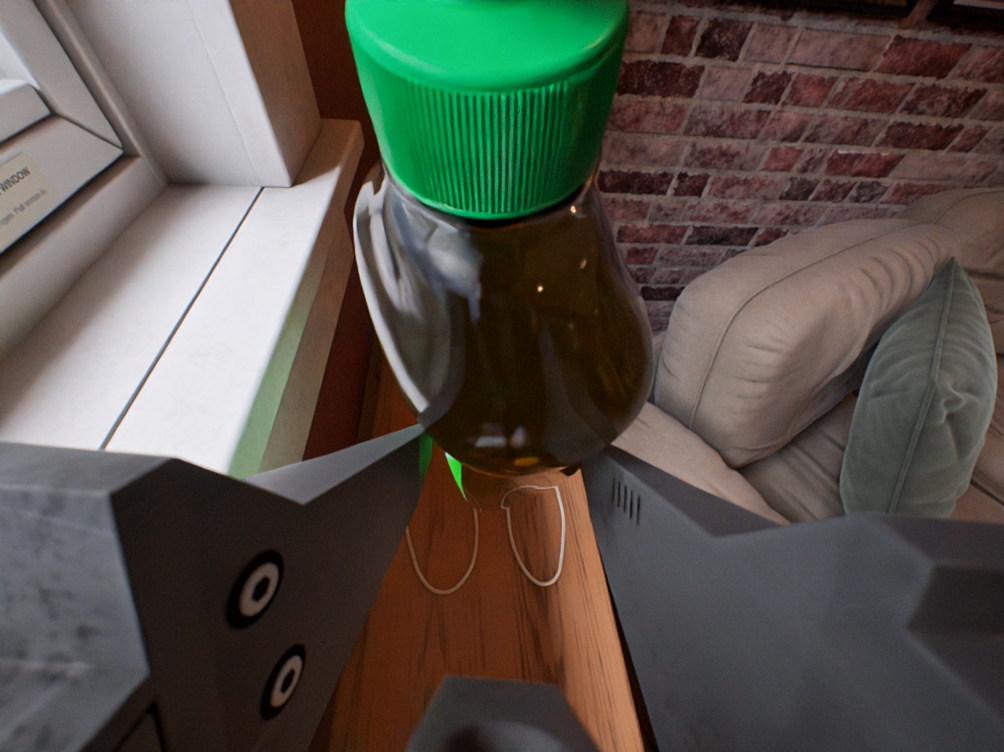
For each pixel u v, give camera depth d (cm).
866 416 66.1
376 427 48.3
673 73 85.1
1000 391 112.3
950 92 93.0
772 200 111.5
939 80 91.2
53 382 14.9
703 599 5.4
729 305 61.8
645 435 68.2
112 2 18.2
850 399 106.6
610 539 8.5
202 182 24.7
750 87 88.7
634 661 7.2
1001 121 99.9
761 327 58.4
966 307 67.0
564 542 41.3
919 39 84.6
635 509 7.4
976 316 66.0
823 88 89.9
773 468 89.8
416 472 9.4
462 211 5.1
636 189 104.8
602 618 37.4
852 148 101.9
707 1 76.7
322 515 5.7
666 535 6.3
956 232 93.8
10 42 16.3
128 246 20.3
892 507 65.6
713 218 113.7
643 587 7.0
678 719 5.8
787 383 63.5
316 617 5.9
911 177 109.3
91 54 19.3
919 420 55.7
